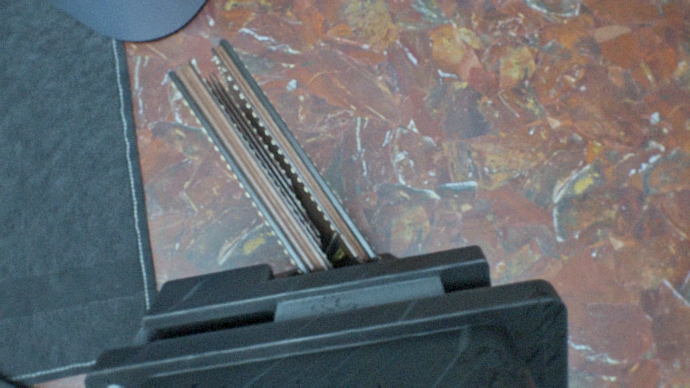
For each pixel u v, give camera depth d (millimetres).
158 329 124
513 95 351
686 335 330
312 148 334
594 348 324
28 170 314
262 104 140
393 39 352
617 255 336
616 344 325
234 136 138
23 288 302
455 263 111
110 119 324
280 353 101
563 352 100
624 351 325
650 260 337
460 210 334
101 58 330
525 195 339
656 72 362
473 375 86
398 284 113
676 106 359
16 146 316
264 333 103
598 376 321
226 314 118
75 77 327
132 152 321
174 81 139
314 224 196
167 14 313
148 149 326
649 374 323
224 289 122
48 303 301
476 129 345
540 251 333
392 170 335
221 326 123
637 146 351
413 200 333
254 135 148
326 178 331
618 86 358
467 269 111
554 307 95
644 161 349
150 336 121
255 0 350
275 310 117
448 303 99
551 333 98
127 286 306
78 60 329
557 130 349
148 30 319
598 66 360
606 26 366
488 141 344
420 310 99
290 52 345
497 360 88
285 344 99
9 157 315
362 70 346
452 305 98
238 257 318
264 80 340
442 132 342
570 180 343
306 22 350
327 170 332
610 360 323
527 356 100
